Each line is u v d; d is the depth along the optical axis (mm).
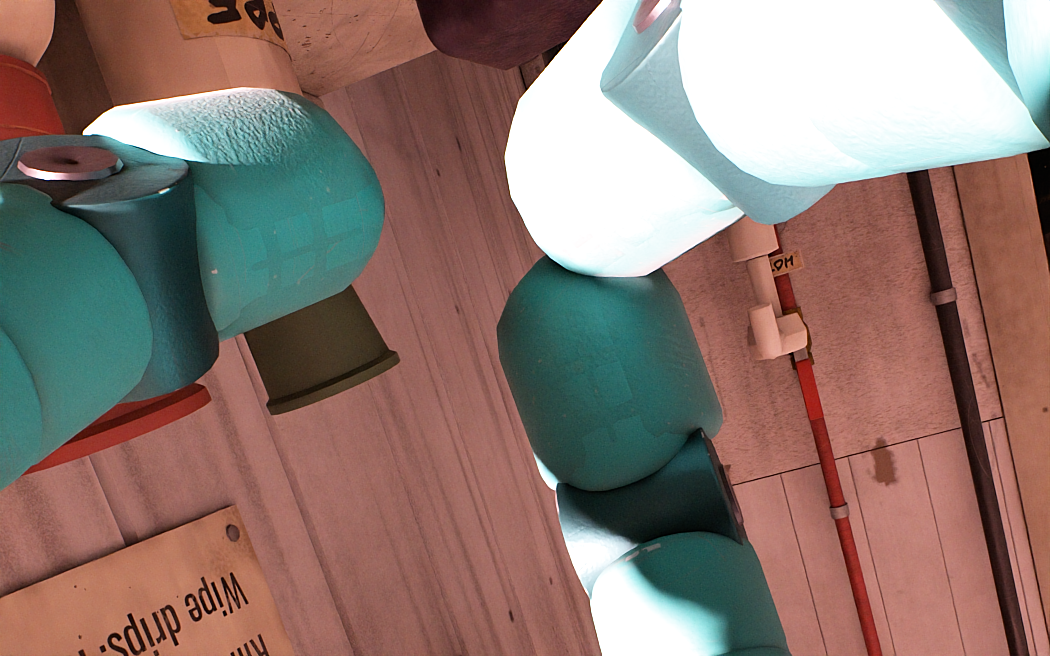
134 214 63
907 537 1265
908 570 1277
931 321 1186
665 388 86
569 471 87
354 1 433
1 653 281
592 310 84
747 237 678
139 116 71
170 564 361
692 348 90
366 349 347
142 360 66
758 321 484
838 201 1166
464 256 797
